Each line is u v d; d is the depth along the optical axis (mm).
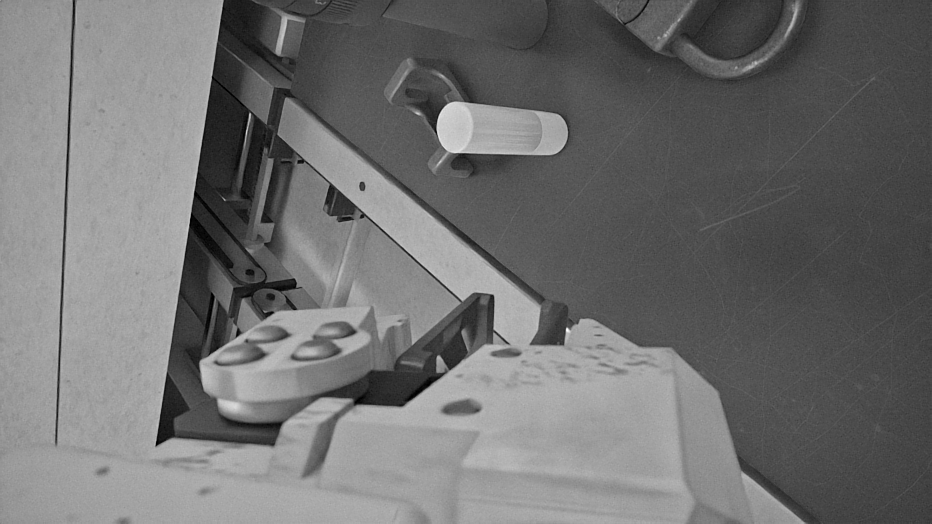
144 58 366
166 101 390
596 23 258
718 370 242
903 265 196
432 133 323
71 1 325
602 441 54
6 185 354
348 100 378
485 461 52
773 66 214
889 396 203
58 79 341
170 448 71
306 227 634
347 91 377
